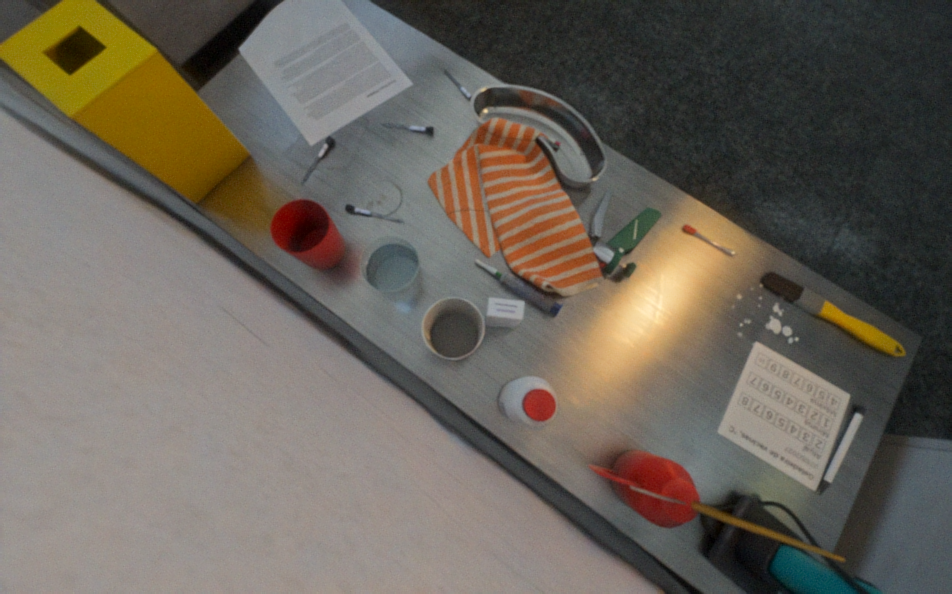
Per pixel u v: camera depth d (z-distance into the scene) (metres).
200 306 0.237
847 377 0.561
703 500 0.516
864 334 0.564
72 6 0.451
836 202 1.599
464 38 1.770
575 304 0.580
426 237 0.602
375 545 0.122
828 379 0.560
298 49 0.685
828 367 0.564
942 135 1.692
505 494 0.367
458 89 0.672
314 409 0.205
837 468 0.522
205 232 0.754
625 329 0.572
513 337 0.566
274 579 0.081
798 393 0.553
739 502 0.504
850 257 1.539
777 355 0.566
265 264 1.176
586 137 0.621
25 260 0.136
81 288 0.146
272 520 0.098
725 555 0.481
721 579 0.494
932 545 0.504
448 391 0.545
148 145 0.496
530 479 0.677
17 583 0.051
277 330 0.337
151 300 0.187
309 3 0.712
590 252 0.565
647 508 0.435
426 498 0.197
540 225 0.575
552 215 0.572
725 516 0.383
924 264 1.538
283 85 0.666
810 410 0.547
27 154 0.297
